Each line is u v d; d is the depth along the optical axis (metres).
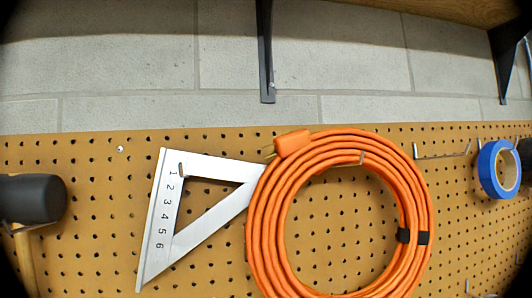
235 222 0.349
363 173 0.400
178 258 0.301
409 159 0.336
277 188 0.291
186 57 0.382
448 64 0.500
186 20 0.387
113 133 0.324
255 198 0.292
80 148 0.313
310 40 0.431
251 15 0.411
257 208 0.284
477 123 0.470
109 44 0.358
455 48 0.511
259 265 0.274
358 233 0.388
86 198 0.309
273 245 0.280
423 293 0.406
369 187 0.400
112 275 0.306
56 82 0.335
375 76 0.453
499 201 0.469
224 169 0.329
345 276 0.380
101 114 0.346
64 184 0.282
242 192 0.330
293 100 0.413
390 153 0.332
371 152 0.339
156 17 0.377
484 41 0.540
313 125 0.388
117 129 0.350
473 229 0.445
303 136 0.308
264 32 0.401
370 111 0.444
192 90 0.381
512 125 0.500
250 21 0.410
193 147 0.346
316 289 0.365
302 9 0.433
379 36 0.464
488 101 0.521
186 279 0.327
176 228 0.331
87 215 0.307
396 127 0.422
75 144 0.312
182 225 0.333
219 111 0.385
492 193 0.402
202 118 0.378
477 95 0.517
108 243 0.309
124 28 0.365
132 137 0.329
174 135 0.342
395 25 0.476
